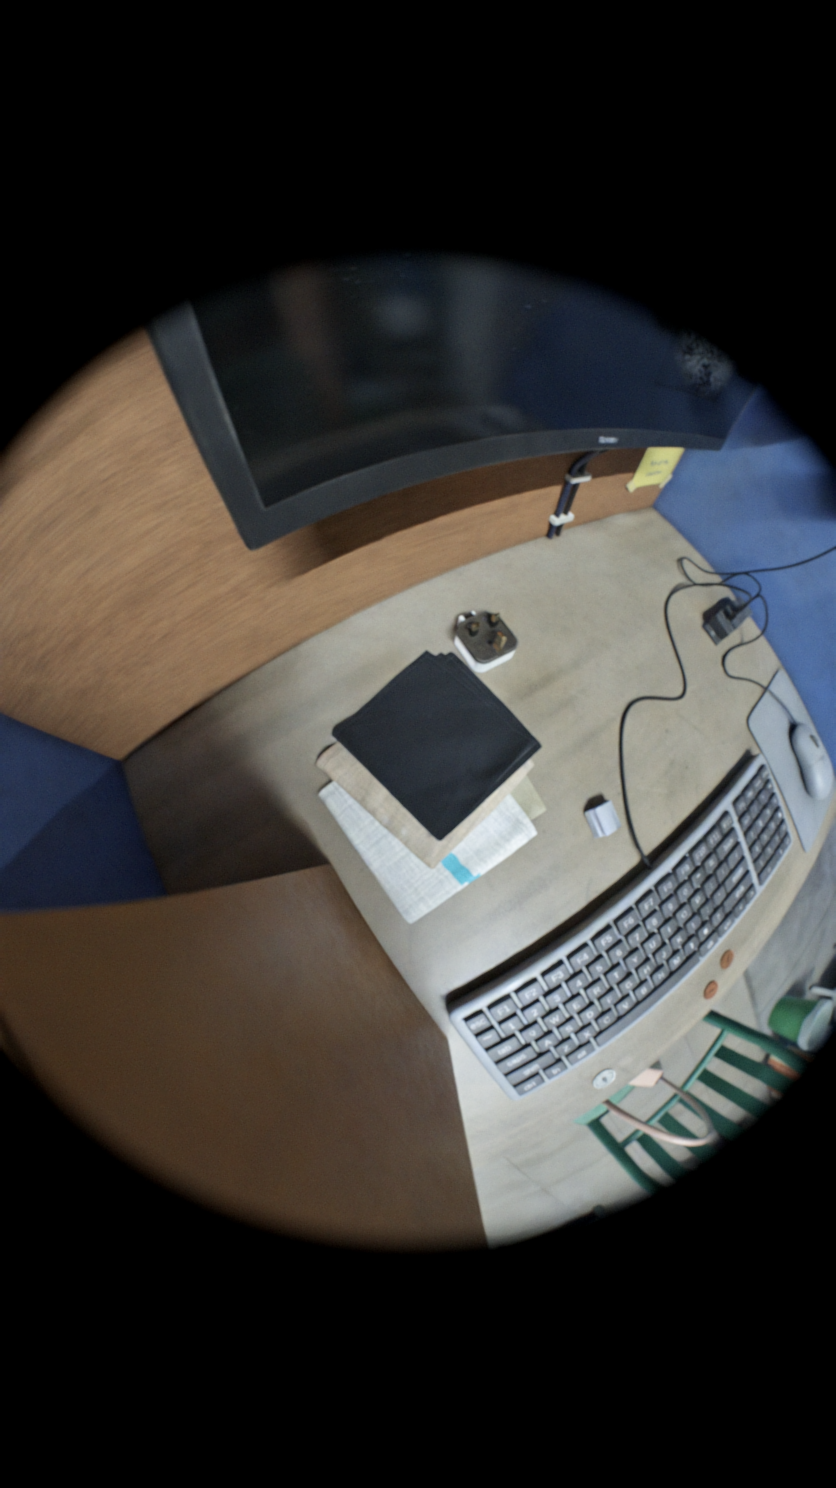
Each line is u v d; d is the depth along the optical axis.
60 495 0.088
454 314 0.058
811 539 0.199
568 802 0.298
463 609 0.348
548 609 0.349
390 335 0.062
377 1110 0.089
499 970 0.262
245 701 0.324
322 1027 0.107
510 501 0.293
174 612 0.212
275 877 0.163
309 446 0.095
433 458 0.125
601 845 0.288
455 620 0.344
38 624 0.135
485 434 0.121
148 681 0.250
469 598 0.351
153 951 0.062
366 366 0.072
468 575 0.360
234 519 0.108
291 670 0.331
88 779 0.240
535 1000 0.236
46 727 0.198
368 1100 0.090
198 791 0.301
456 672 0.323
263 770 0.307
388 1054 0.135
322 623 0.330
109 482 0.104
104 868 0.211
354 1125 0.072
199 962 0.075
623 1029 0.223
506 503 0.294
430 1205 0.052
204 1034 0.058
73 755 0.230
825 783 0.259
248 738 0.314
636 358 0.083
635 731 0.314
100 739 0.259
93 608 0.160
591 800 0.298
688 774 0.303
